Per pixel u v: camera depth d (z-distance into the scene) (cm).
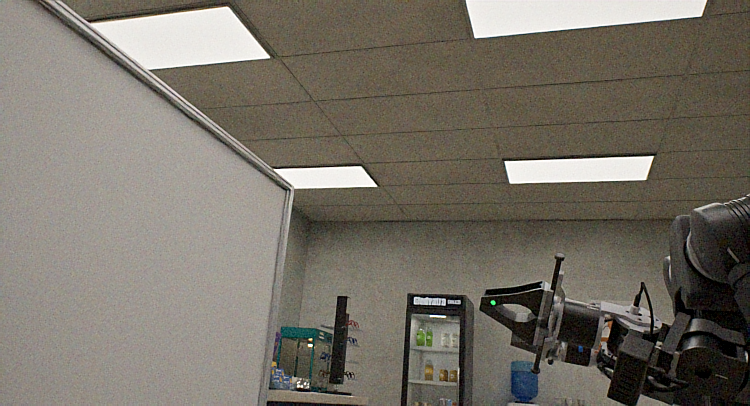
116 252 129.4
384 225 725.2
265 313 189.8
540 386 615.0
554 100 410.9
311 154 540.4
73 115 119.6
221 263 167.3
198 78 422.5
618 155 486.9
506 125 453.1
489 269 670.6
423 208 664.7
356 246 726.5
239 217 177.1
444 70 385.5
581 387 603.7
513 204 626.7
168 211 146.4
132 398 132.4
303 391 259.6
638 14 314.1
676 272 98.4
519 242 671.2
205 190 161.3
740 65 353.5
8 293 104.5
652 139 455.7
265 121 481.5
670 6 306.1
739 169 495.5
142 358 135.9
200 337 156.9
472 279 672.3
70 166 118.4
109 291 127.0
